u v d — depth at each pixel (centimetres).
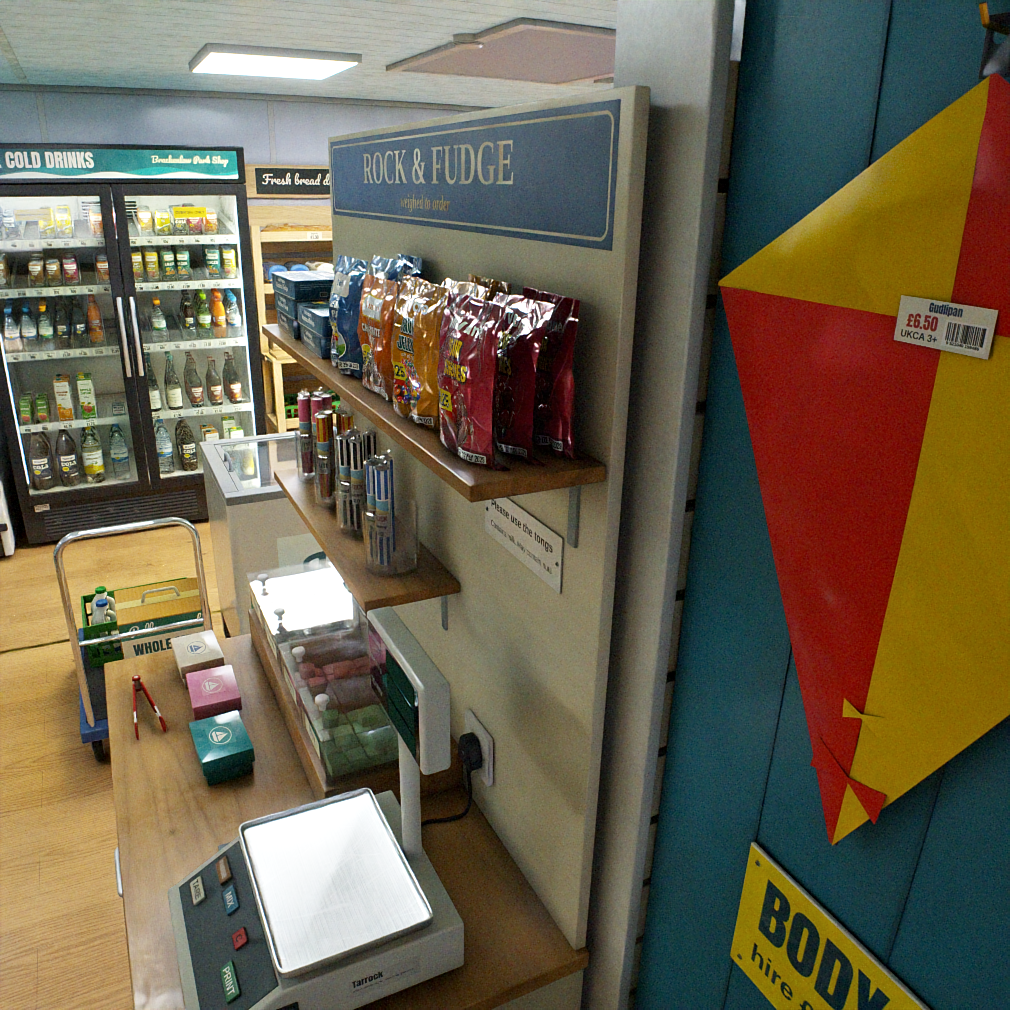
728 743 80.8
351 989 93.5
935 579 53.8
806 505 63.1
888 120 54.7
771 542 67.9
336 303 114.5
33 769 264.6
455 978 100.8
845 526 60.0
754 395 67.2
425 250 115.5
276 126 471.0
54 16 243.6
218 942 98.1
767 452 66.7
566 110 78.0
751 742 77.6
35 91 411.6
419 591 119.3
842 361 58.4
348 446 132.2
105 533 241.1
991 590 50.0
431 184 110.0
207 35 279.5
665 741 91.0
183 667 156.0
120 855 117.9
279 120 470.6
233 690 149.1
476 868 117.9
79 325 404.4
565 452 82.2
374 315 101.4
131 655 267.2
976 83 48.7
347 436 133.1
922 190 50.4
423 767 92.0
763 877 77.4
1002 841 54.7
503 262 94.6
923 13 51.0
